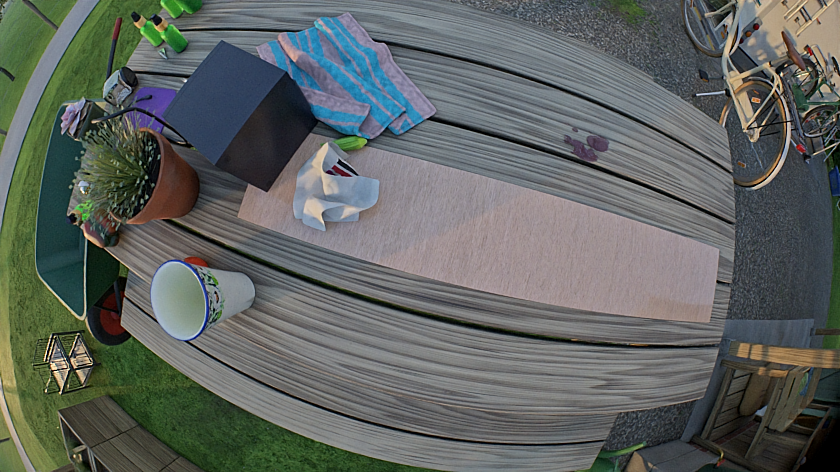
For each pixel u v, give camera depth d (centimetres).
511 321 37.9
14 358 99.3
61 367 80.1
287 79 34.1
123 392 100.2
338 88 45.9
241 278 39.0
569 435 53.1
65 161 81.4
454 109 46.6
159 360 106.1
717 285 33.6
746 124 78.6
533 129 44.9
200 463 89.6
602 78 46.7
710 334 31.0
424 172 44.2
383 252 41.7
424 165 44.4
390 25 51.9
